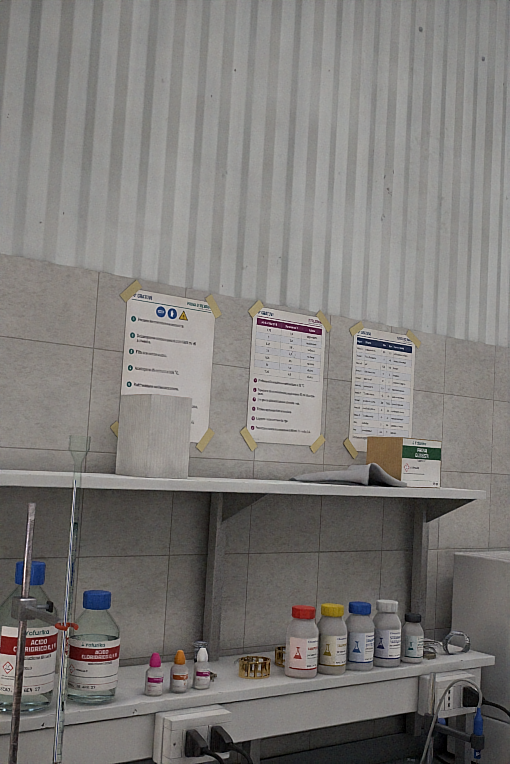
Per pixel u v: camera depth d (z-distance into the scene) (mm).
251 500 1767
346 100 2164
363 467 1885
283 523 1996
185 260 1866
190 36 1892
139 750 1490
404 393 2235
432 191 2325
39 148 1689
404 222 2264
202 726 1505
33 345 1660
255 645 1939
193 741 1462
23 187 1665
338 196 2138
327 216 2106
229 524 1909
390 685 1838
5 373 1627
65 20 1727
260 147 2002
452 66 2399
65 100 1717
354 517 2123
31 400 1654
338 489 1818
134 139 1803
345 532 2105
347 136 2162
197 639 1851
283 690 1667
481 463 2403
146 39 1828
